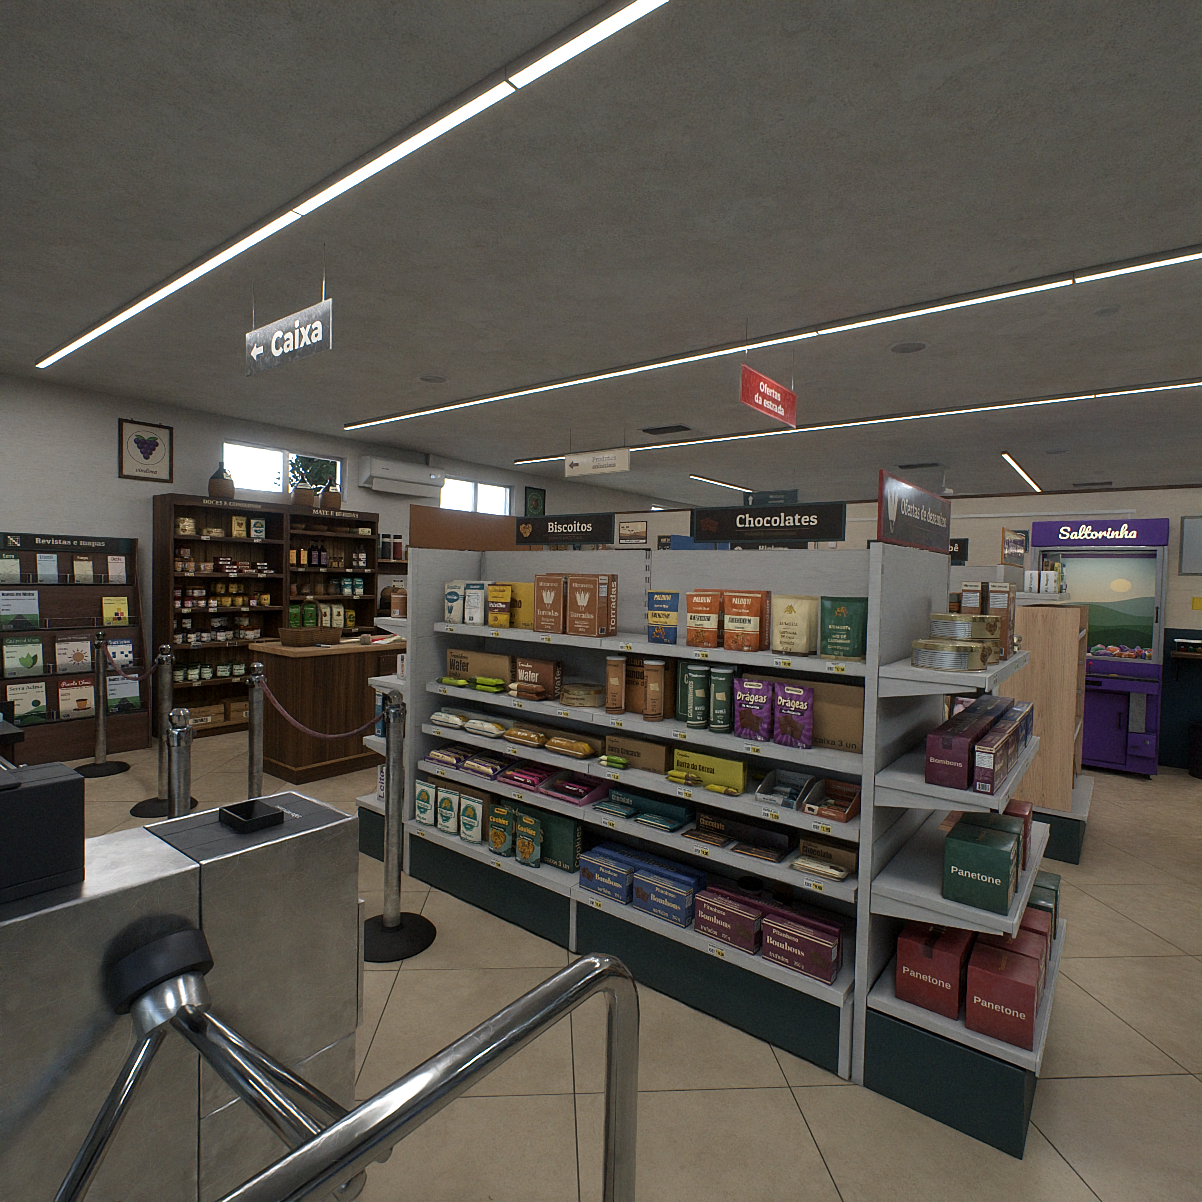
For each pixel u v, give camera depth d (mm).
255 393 5207
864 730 1892
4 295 3404
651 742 2504
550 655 3179
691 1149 1684
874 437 6274
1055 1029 2172
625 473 8831
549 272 3001
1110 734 5127
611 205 2447
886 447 6727
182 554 5568
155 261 2983
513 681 3017
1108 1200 1571
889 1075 1862
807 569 2421
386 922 2587
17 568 4852
